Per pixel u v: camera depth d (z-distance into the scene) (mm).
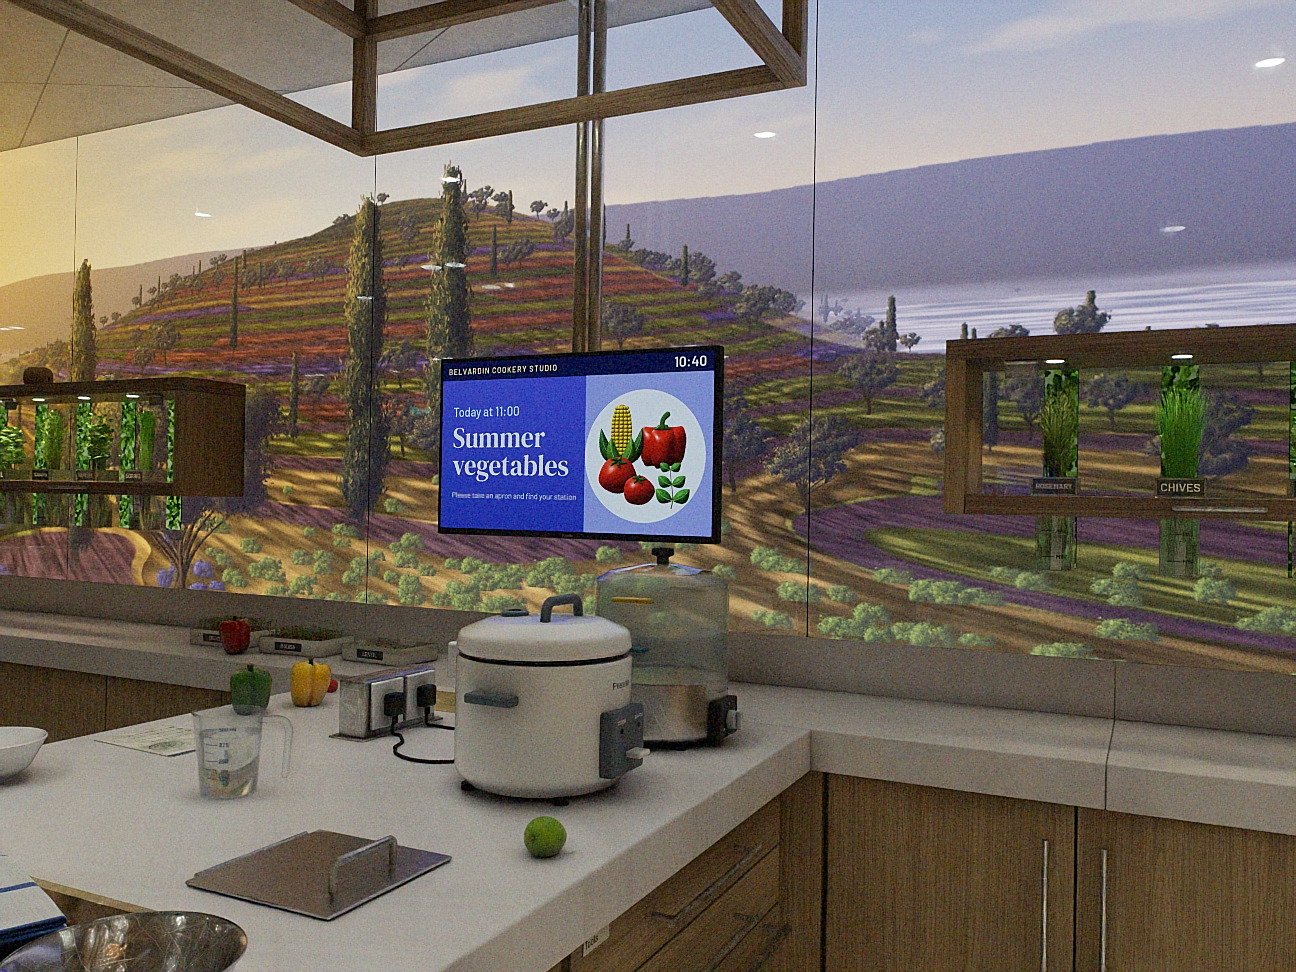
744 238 2551
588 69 2522
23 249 3760
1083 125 2220
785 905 2056
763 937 1878
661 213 2650
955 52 2339
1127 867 1792
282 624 3181
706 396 2294
